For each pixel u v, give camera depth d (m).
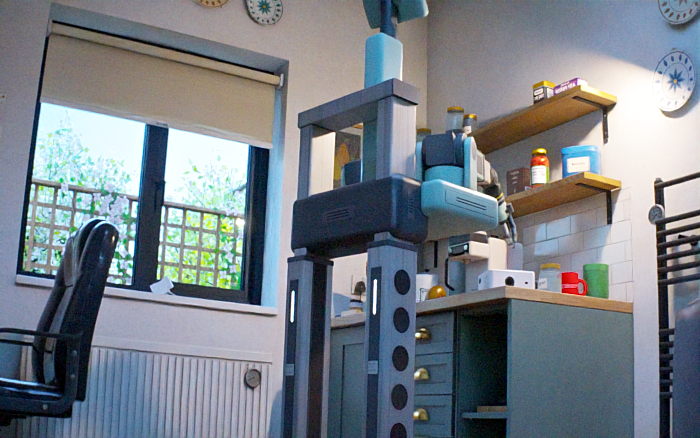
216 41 3.952
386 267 2.233
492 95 4.028
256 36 4.068
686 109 2.967
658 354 2.934
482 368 3.068
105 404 3.302
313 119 2.592
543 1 3.773
